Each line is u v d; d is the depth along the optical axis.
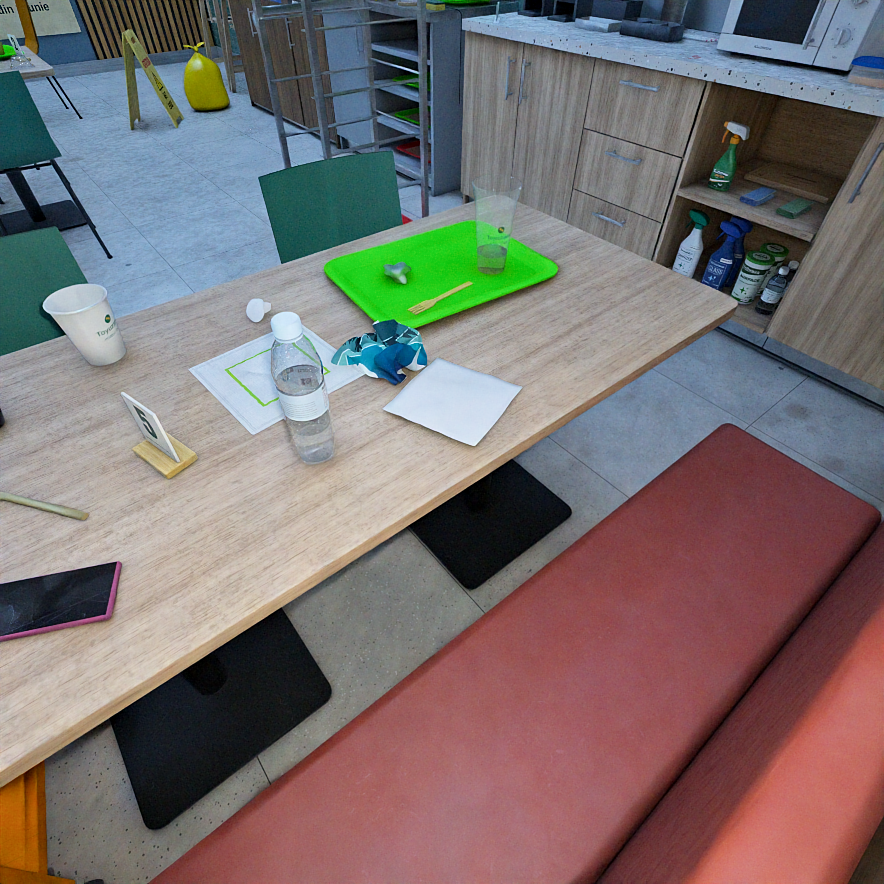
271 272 1.097
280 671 1.232
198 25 5.883
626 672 0.811
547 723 0.760
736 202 1.962
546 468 1.699
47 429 0.768
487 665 0.817
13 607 0.564
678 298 1.030
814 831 0.349
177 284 2.507
